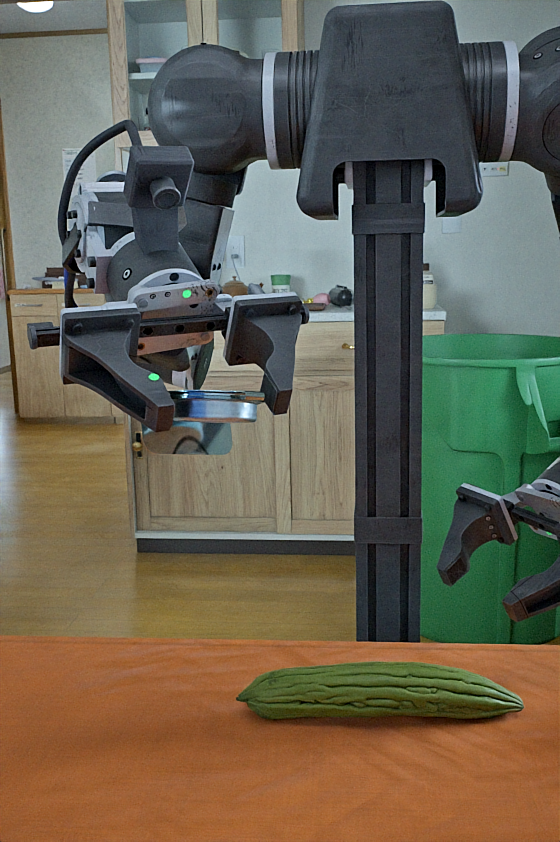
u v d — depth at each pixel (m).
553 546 2.138
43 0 3.108
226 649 0.675
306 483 2.804
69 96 5.085
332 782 0.504
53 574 2.758
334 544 2.865
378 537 0.757
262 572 2.735
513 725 0.559
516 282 3.016
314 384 2.730
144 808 0.484
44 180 5.196
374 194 0.712
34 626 2.374
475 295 3.039
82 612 2.460
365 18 0.650
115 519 3.317
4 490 3.765
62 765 0.526
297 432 2.774
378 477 0.748
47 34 5.018
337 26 0.653
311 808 0.480
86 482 3.866
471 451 2.048
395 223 0.704
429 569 2.186
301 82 0.677
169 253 0.512
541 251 2.988
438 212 0.777
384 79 0.657
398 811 0.476
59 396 5.152
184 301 0.500
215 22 2.646
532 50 0.692
